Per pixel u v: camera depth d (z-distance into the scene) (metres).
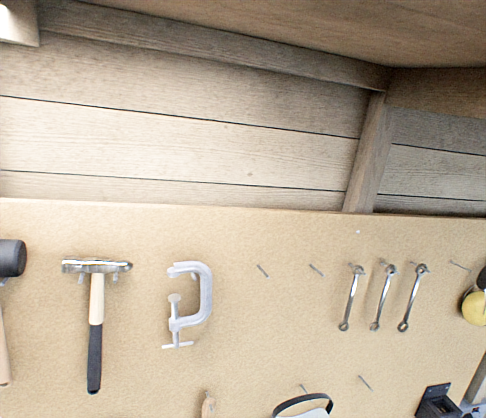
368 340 0.914
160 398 0.776
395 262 0.835
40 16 0.477
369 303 0.861
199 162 0.669
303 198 0.768
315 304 0.808
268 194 0.739
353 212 0.759
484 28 0.300
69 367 0.677
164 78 0.596
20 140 0.566
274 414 0.856
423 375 1.056
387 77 0.667
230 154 0.682
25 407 0.682
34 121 0.562
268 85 0.653
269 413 0.907
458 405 1.193
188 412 0.819
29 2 0.434
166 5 0.424
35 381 0.667
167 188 0.670
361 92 0.714
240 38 0.564
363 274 0.738
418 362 1.022
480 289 0.916
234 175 0.701
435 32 0.342
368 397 1.013
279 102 0.672
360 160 0.749
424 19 0.303
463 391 1.167
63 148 0.590
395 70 0.657
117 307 0.659
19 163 0.578
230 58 0.571
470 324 1.029
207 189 0.695
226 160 0.684
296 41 0.544
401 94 0.640
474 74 0.502
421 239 0.832
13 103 0.544
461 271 0.923
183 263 0.626
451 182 0.882
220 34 0.553
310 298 0.796
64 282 0.610
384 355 0.959
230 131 0.665
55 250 0.584
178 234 0.640
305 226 0.717
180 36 0.537
